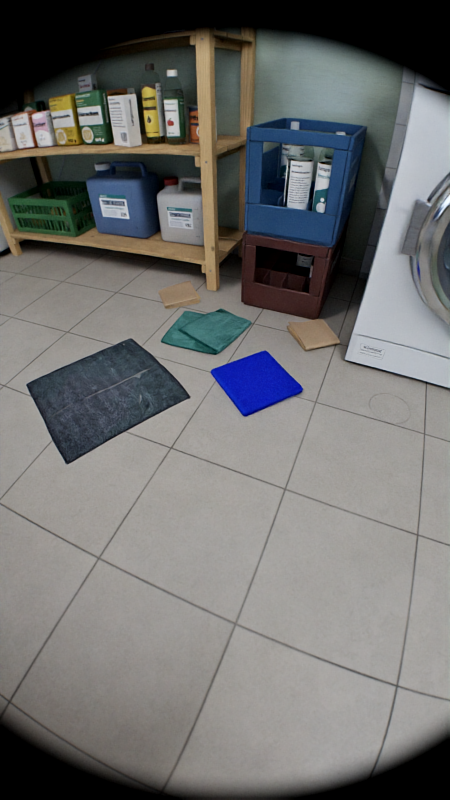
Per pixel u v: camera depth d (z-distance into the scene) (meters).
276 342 1.141
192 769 0.437
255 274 1.275
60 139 1.202
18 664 0.528
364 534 0.701
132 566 0.656
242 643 0.568
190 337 1.146
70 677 0.522
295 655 0.554
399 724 0.472
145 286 1.397
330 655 0.552
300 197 0.966
